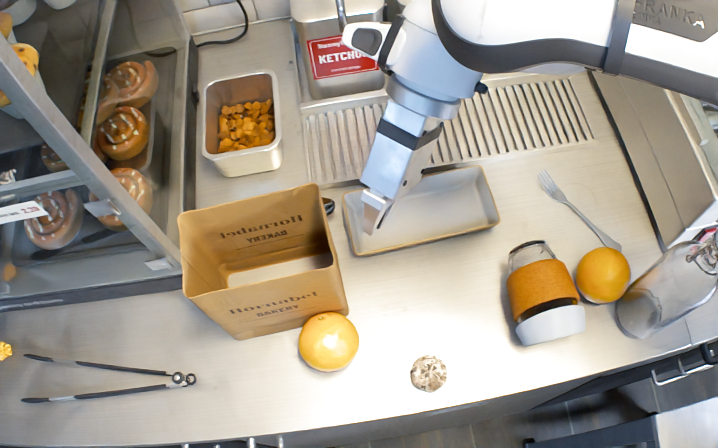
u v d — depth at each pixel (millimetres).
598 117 820
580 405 1492
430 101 464
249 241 663
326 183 775
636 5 262
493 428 1485
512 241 734
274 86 788
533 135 794
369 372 666
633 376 1134
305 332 631
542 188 769
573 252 721
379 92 822
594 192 760
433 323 690
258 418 647
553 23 290
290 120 850
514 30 302
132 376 677
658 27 258
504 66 323
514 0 294
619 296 640
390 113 484
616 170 775
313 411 648
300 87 863
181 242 556
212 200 793
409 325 691
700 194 591
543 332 597
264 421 645
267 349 687
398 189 505
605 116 820
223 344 693
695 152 592
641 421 700
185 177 758
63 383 674
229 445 934
